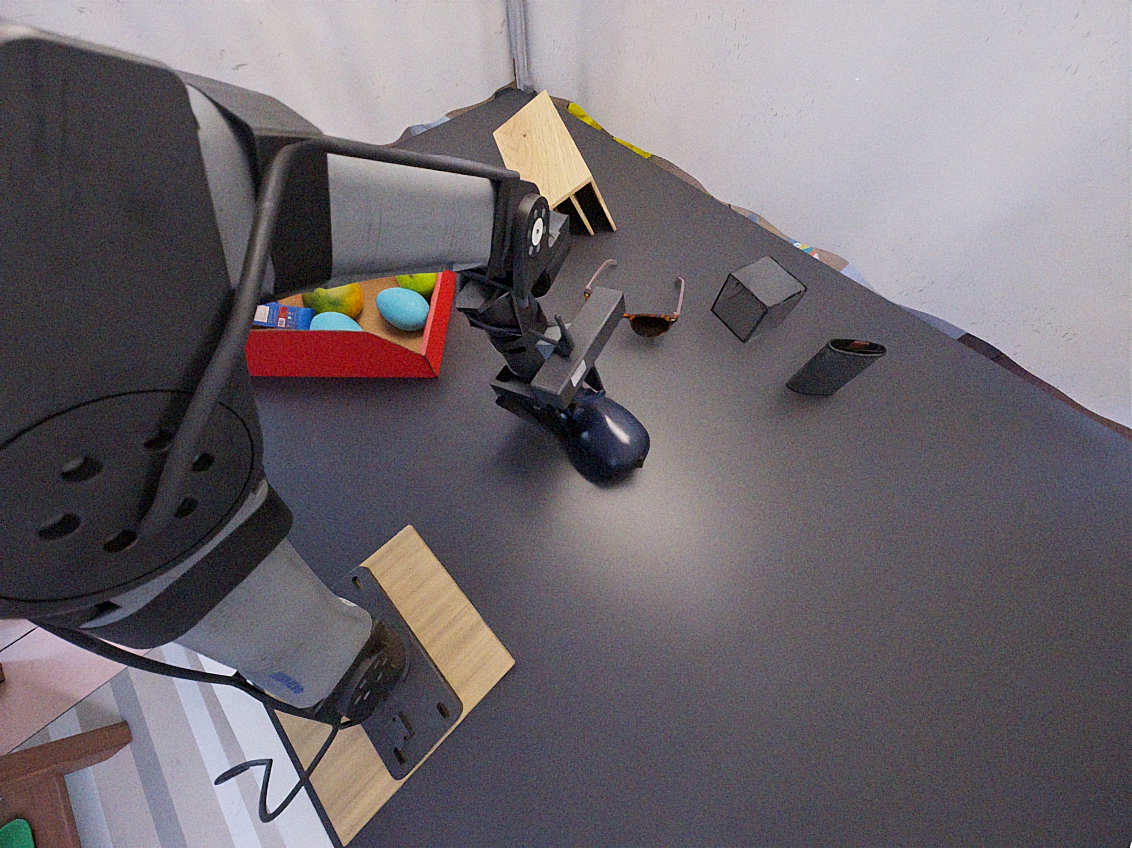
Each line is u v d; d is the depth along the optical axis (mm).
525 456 491
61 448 78
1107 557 446
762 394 536
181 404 96
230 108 95
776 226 685
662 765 358
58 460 78
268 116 102
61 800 834
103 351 79
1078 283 475
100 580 93
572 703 378
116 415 84
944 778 358
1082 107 386
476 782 352
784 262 649
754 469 487
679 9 592
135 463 91
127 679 1043
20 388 70
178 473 95
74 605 90
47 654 1071
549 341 326
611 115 781
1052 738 372
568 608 415
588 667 391
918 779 357
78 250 71
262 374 533
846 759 362
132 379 85
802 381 516
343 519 453
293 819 342
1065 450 504
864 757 363
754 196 684
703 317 595
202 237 87
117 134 70
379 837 335
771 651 400
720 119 646
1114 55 360
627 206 708
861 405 530
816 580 431
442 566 428
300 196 114
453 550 439
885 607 420
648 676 389
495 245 238
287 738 364
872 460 494
